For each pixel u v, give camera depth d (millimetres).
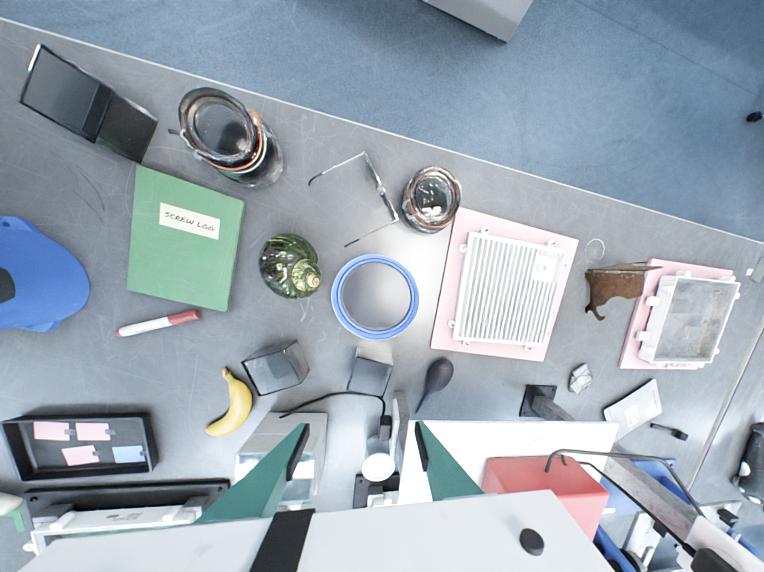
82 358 474
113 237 440
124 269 454
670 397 873
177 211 441
